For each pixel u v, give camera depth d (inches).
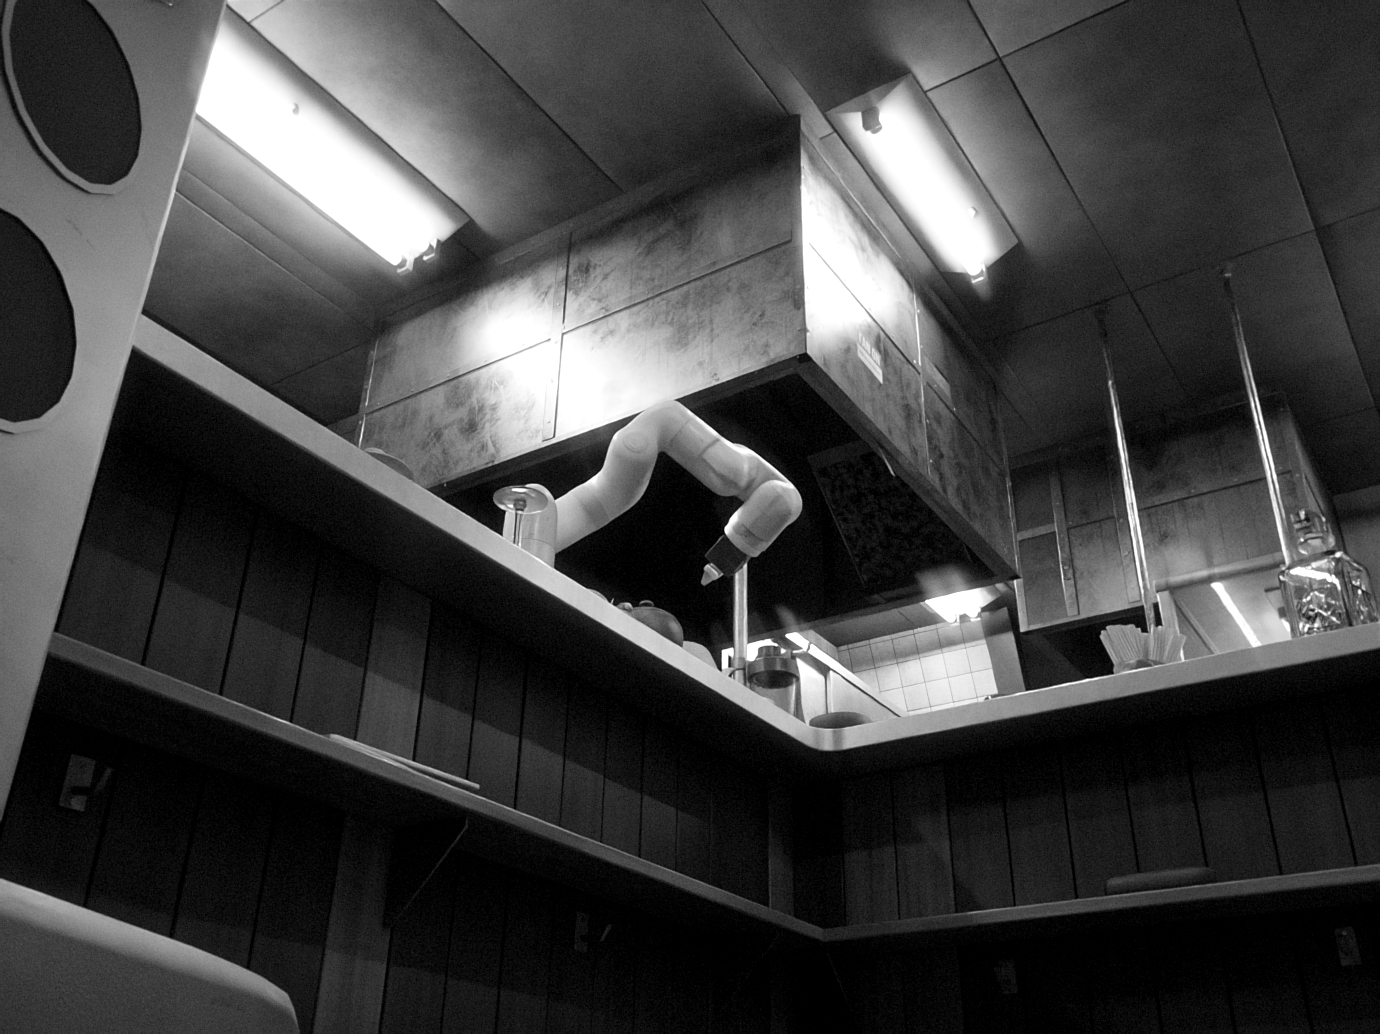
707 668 75.84
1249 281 132.35
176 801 49.86
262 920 51.81
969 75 109.46
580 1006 66.80
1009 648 199.93
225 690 53.06
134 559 51.00
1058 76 109.44
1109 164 118.28
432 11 104.46
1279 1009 69.49
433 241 125.84
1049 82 110.02
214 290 135.67
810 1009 84.17
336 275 133.32
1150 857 76.39
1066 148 116.62
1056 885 78.74
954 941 79.36
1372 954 68.18
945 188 119.19
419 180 120.70
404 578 63.26
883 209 123.80
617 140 116.44
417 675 62.82
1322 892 67.29
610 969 69.69
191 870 49.63
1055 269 131.10
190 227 127.22
